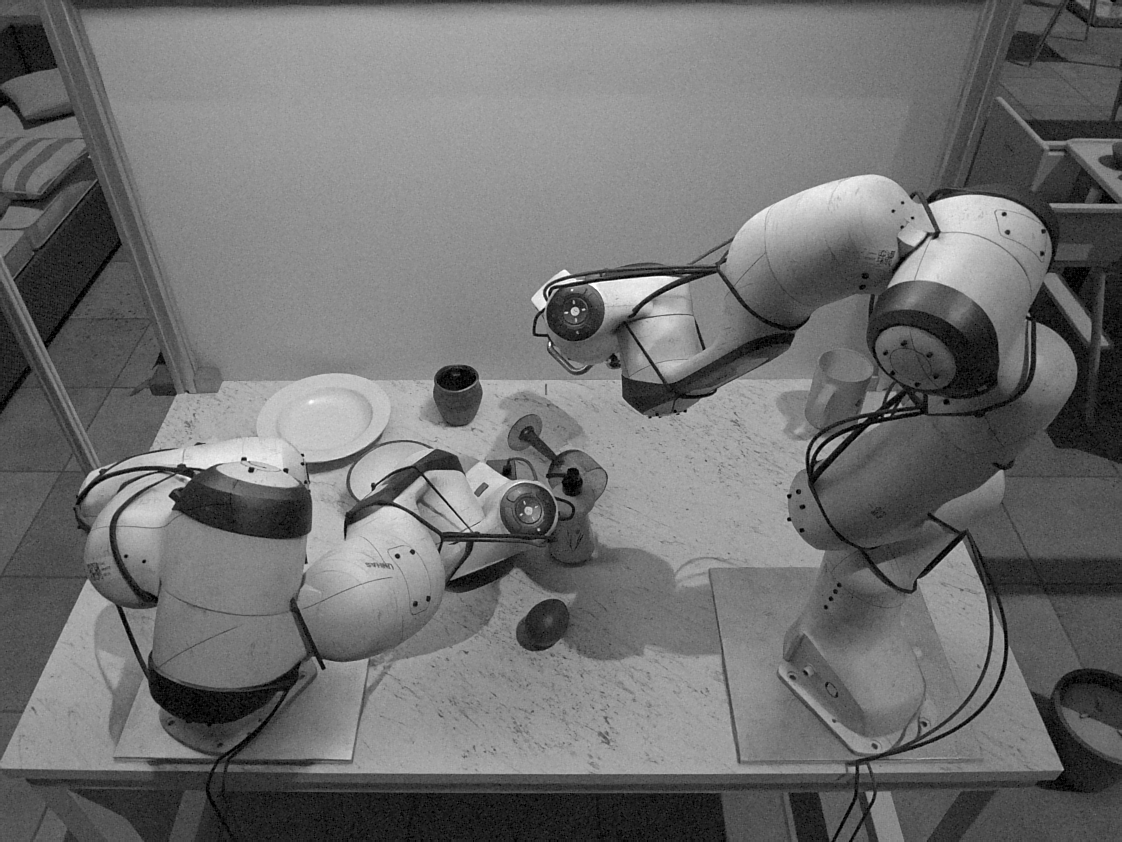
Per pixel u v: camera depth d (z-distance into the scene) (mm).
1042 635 2192
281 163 1416
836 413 1559
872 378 1658
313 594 733
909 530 972
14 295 1097
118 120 1368
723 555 1385
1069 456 2670
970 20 1260
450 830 1848
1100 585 2306
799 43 1285
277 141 1391
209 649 685
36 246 3037
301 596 729
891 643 1124
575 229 1494
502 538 1036
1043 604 2263
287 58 1304
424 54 1300
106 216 3490
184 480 842
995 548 2404
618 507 1463
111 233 3532
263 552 691
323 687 1205
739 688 1199
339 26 1273
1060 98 4749
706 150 1398
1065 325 3177
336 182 1438
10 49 3844
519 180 1435
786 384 1698
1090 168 2476
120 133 1383
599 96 1341
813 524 967
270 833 1844
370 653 754
